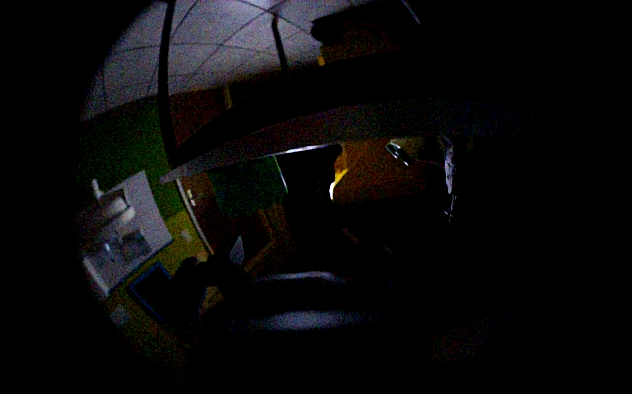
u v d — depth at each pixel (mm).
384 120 81
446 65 72
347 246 125
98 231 275
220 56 840
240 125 188
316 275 82
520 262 1239
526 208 1367
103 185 459
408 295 61
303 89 138
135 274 609
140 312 496
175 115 1085
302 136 108
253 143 129
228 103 1577
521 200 1474
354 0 457
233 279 68
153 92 741
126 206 535
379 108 80
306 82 134
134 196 731
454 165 152
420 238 1847
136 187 750
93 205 346
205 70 943
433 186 3922
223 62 956
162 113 297
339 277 70
